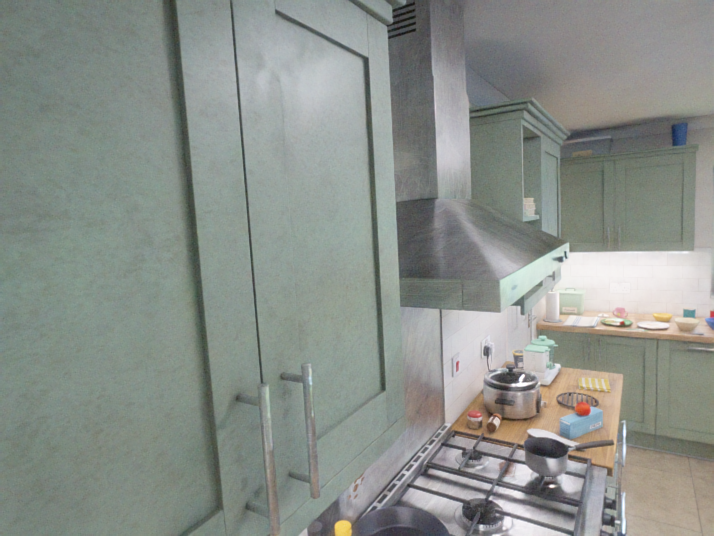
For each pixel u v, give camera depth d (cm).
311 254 61.5
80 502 36.2
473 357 218.4
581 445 150.3
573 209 357.3
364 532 123.1
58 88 34.6
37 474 33.6
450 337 191.6
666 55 185.3
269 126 53.2
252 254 51.1
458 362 195.7
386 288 78.0
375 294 76.4
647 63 194.8
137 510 40.4
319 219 62.9
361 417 71.4
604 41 165.6
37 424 33.6
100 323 37.5
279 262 54.9
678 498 274.1
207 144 45.6
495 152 170.1
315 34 61.8
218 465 47.4
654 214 328.9
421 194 118.7
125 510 39.4
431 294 86.4
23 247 32.7
